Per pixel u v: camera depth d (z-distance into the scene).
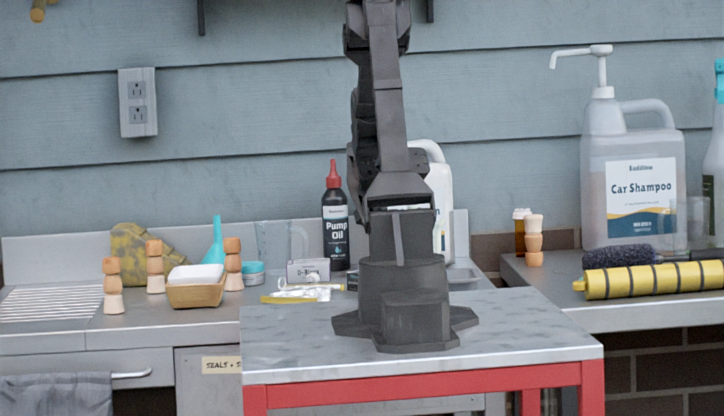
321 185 2.988
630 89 3.009
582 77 3.002
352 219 2.975
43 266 2.945
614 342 3.043
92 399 2.415
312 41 2.959
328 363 1.989
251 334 2.204
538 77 2.997
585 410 2.008
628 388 3.052
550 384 2.003
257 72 2.965
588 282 2.457
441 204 2.872
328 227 2.901
